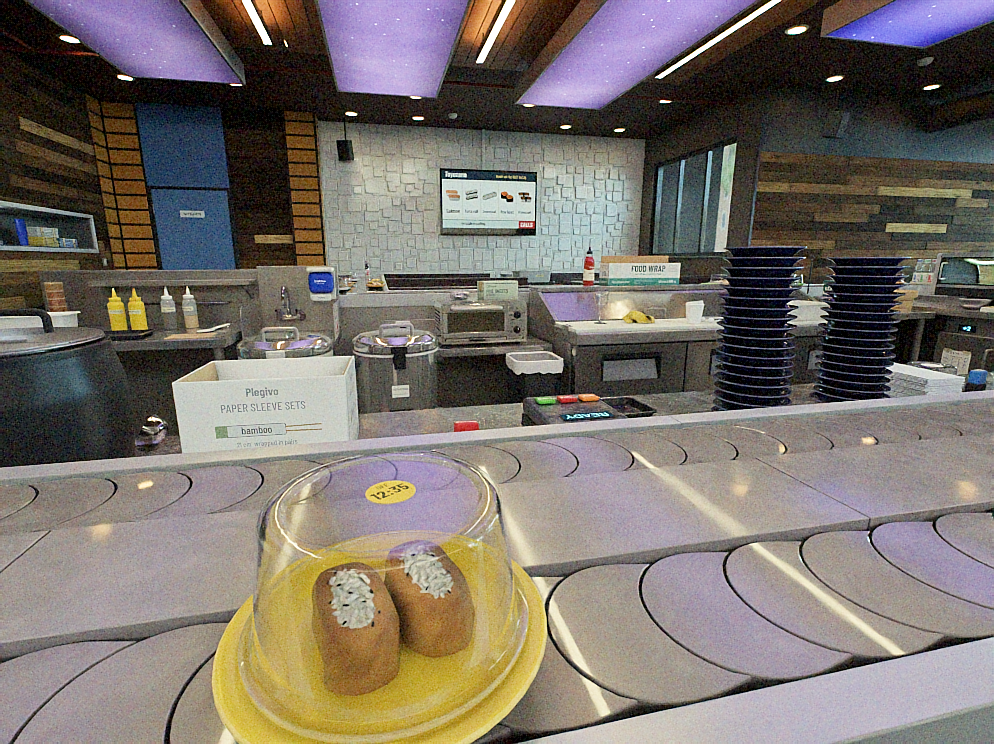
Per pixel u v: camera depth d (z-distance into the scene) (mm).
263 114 5764
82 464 469
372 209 6548
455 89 5082
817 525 359
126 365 2614
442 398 3055
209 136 5690
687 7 2867
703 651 248
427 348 2071
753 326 974
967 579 304
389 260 6739
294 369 979
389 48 3412
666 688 227
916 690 221
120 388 763
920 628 264
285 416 822
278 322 2711
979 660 237
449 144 6586
